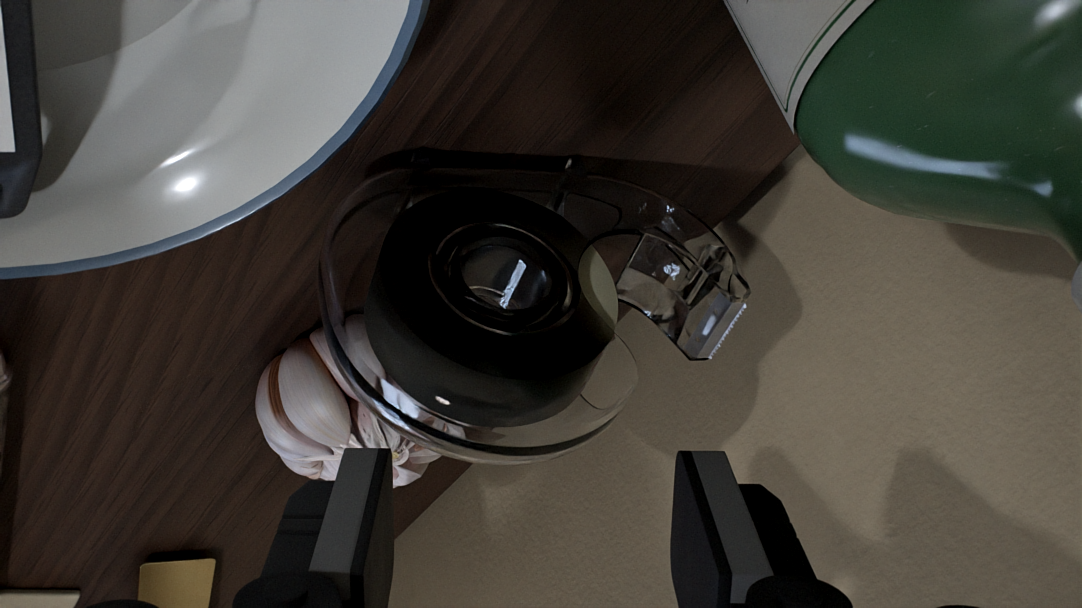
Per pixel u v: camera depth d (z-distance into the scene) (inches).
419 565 17.12
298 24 8.68
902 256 11.29
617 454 14.07
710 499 6.28
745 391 12.59
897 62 6.82
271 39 8.81
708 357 11.54
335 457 12.68
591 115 11.14
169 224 9.21
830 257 12.00
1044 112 6.31
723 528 6.00
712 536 5.92
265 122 9.02
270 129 9.00
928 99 6.76
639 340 14.15
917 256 11.15
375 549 6.11
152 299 11.78
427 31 9.90
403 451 12.60
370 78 8.45
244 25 8.82
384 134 10.72
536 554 14.96
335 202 11.28
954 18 6.60
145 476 14.30
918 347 10.94
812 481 11.64
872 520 10.98
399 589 17.43
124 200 9.25
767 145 12.08
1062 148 6.28
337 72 8.63
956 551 10.23
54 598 15.95
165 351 12.48
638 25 10.39
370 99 8.52
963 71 6.62
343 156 10.82
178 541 15.74
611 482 14.06
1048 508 9.63
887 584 10.72
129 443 13.67
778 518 6.42
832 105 7.21
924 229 11.14
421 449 12.81
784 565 5.96
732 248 13.17
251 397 13.50
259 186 9.06
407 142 10.87
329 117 8.75
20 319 11.56
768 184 12.91
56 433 13.19
